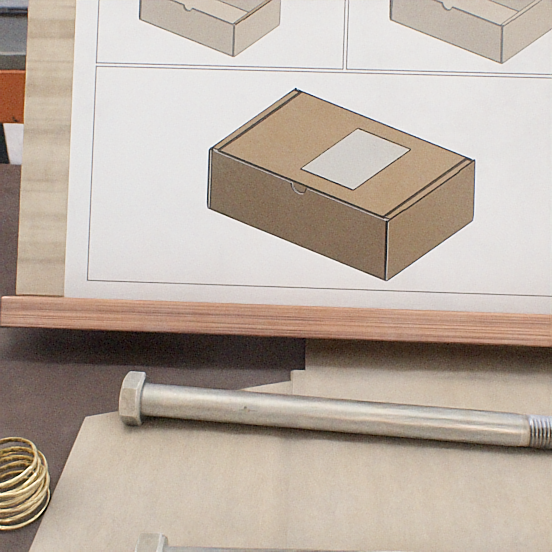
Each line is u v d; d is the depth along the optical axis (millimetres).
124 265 291
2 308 278
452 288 287
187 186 291
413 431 239
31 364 285
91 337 302
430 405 262
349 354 289
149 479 228
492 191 287
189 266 290
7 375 278
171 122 292
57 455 241
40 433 250
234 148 291
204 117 291
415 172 288
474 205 287
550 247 286
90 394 269
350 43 291
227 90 291
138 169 291
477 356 289
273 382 277
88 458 236
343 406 242
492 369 282
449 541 208
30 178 293
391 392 268
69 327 277
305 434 247
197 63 292
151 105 292
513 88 288
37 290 292
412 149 289
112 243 291
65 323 277
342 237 289
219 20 292
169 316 276
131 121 292
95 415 254
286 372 283
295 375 277
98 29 293
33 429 252
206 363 287
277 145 290
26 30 570
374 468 234
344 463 235
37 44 295
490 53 289
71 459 235
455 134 288
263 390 268
